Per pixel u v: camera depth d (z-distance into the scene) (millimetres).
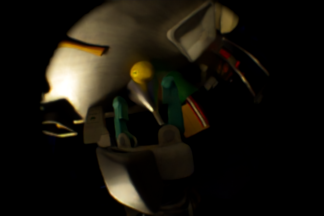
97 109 120
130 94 178
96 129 82
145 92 168
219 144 870
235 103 824
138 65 88
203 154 1108
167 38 70
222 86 1249
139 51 87
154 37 60
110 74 93
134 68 90
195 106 179
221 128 1412
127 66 109
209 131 1874
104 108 163
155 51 106
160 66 165
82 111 63
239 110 638
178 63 179
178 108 53
